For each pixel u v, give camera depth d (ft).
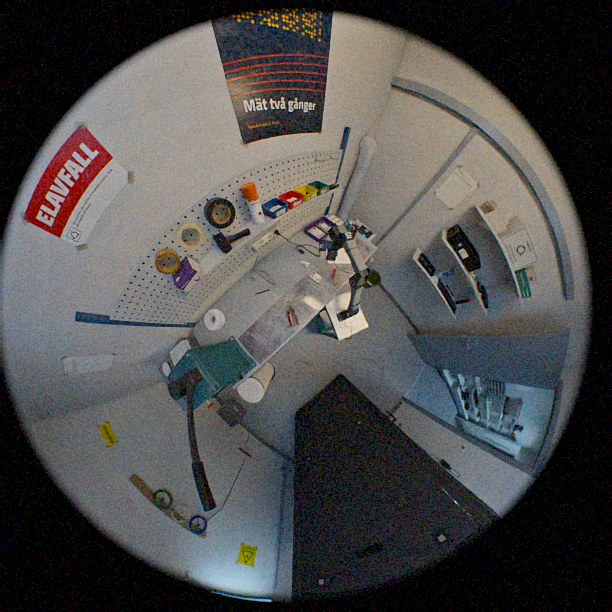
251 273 2.764
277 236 2.553
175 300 1.591
